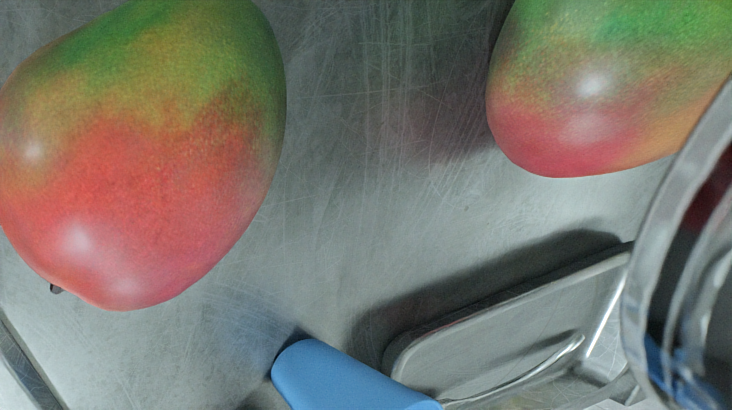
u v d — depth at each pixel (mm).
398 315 285
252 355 272
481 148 227
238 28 111
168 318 239
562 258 293
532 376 339
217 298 239
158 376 262
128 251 126
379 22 179
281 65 125
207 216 128
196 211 124
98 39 106
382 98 198
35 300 212
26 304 212
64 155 108
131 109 105
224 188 124
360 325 281
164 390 270
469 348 324
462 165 230
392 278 264
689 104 151
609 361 353
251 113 117
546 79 160
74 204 114
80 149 107
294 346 266
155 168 112
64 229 119
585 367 368
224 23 109
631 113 156
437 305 289
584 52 150
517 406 366
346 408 207
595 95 156
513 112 176
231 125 115
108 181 111
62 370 241
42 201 115
